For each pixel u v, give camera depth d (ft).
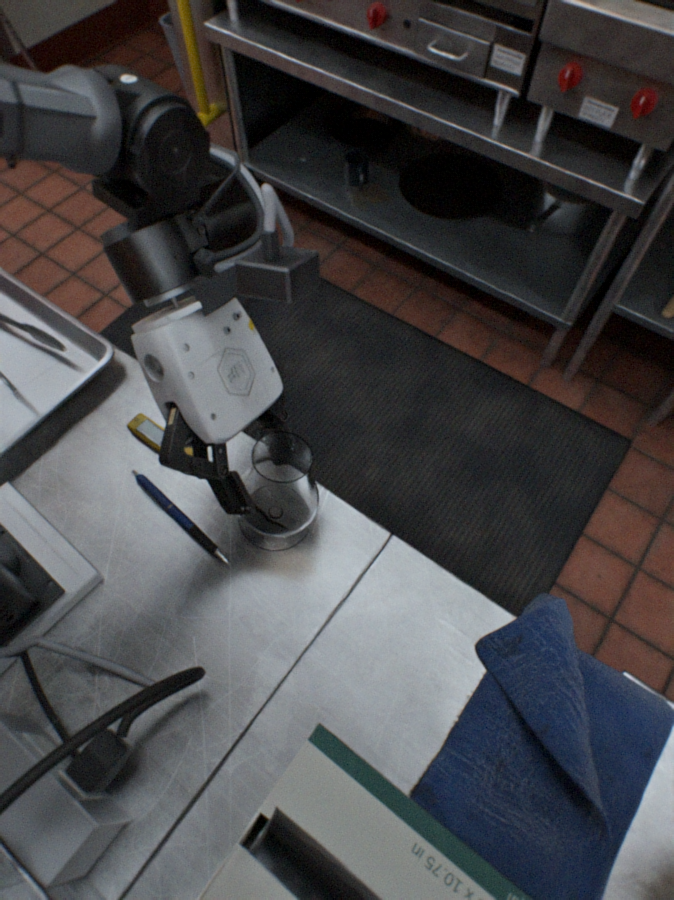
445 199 6.027
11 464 1.922
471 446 5.316
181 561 1.756
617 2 3.394
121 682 1.589
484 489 5.103
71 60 8.410
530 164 4.293
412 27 4.190
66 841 1.223
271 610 1.682
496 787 1.443
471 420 5.453
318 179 6.211
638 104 3.577
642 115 3.638
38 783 1.275
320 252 6.604
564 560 4.783
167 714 1.549
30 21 7.727
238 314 1.524
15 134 0.971
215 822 1.429
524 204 5.994
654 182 4.100
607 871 1.333
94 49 8.595
